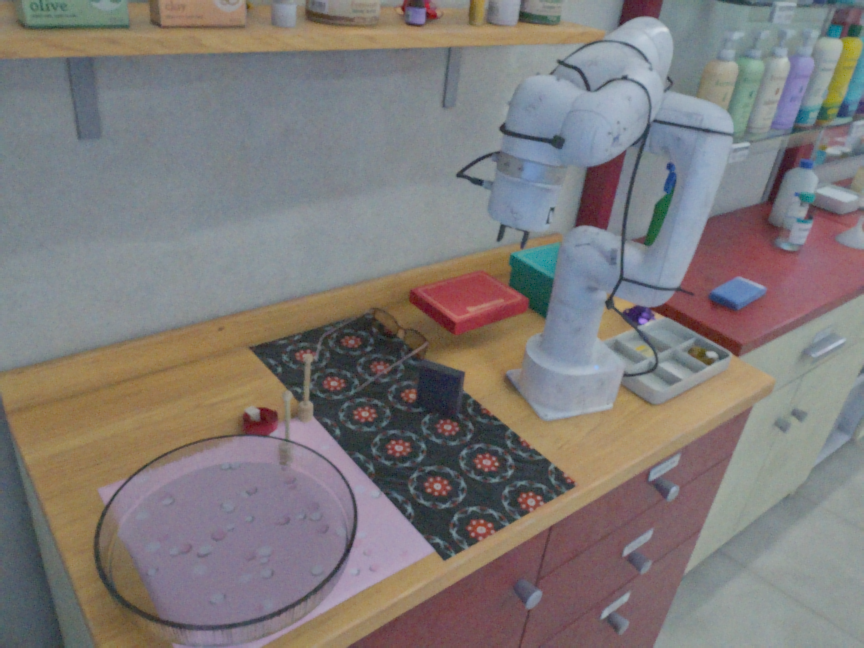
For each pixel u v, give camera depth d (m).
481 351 1.216
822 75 1.545
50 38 0.626
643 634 1.528
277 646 0.703
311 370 1.114
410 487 0.913
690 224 0.895
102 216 0.930
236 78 0.957
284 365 1.119
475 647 1.003
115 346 1.015
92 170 0.896
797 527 2.195
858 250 1.822
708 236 1.798
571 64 0.764
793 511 2.256
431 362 1.032
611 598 1.281
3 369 0.941
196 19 0.729
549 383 1.062
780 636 1.841
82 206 0.909
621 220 1.660
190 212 1.004
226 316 1.116
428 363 1.028
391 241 1.269
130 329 1.030
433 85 1.168
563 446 1.018
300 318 1.197
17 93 0.807
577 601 1.177
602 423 1.074
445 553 0.825
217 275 1.079
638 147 0.932
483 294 1.242
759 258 1.707
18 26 0.649
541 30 0.992
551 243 1.541
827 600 1.959
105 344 1.016
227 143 0.992
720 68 1.299
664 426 1.084
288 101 1.020
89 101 0.854
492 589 0.950
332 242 1.187
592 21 1.331
